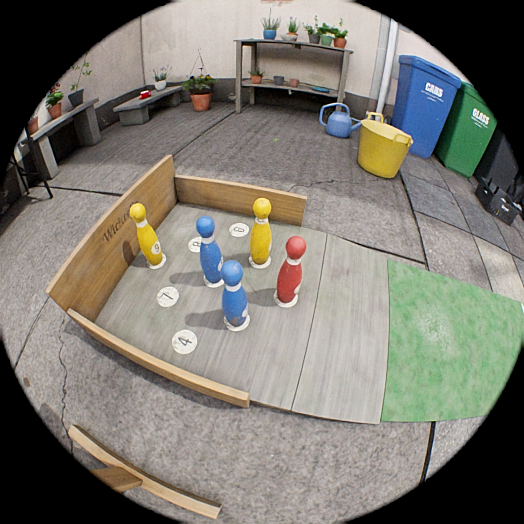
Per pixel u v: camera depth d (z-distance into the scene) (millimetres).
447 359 593
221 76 2079
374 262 844
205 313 658
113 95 1861
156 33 1654
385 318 703
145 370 576
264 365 572
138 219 605
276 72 1934
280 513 335
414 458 401
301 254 533
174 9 1390
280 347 605
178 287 708
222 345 601
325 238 866
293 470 425
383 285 786
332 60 1676
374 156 1219
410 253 906
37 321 608
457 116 1246
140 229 637
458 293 768
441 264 874
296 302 694
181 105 2299
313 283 738
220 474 411
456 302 740
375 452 439
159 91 2049
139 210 592
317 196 1112
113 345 488
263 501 362
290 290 621
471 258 912
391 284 793
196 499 332
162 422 488
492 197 1156
